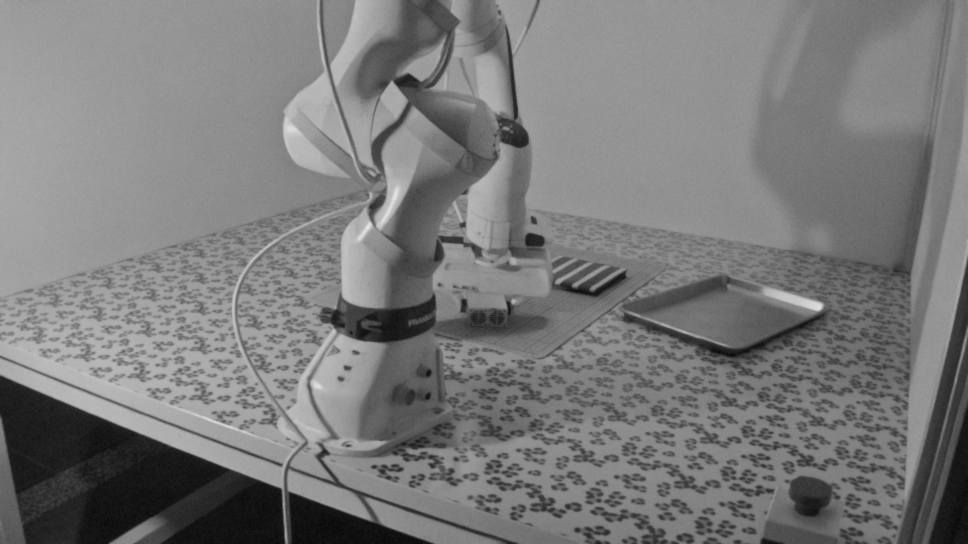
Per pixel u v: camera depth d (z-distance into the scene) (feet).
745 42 5.962
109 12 4.763
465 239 6.049
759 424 3.432
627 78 6.445
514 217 4.081
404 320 3.228
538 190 7.042
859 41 5.591
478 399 3.573
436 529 2.919
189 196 5.675
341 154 3.071
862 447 3.249
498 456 3.114
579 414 3.474
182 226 5.668
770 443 3.272
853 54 5.634
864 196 5.854
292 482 3.194
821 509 2.483
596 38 6.471
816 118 5.872
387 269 3.168
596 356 4.082
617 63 6.449
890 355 4.228
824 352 4.240
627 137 6.571
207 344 4.001
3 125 4.283
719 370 3.970
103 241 5.072
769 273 5.599
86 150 4.825
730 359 4.107
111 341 3.969
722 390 3.750
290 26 6.259
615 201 6.757
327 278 5.073
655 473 3.030
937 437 2.043
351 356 3.183
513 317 4.538
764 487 2.947
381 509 3.014
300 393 3.201
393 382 3.183
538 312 4.631
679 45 6.191
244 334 4.149
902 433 3.371
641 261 5.704
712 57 6.103
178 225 5.632
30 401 8.931
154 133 5.283
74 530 6.729
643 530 2.677
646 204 6.644
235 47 5.785
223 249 5.583
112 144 4.994
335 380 3.137
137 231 5.311
